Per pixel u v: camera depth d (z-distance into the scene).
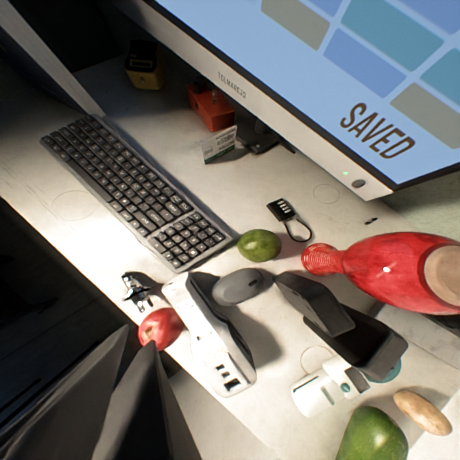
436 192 0.219
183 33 0.152
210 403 0.484
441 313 0.108
